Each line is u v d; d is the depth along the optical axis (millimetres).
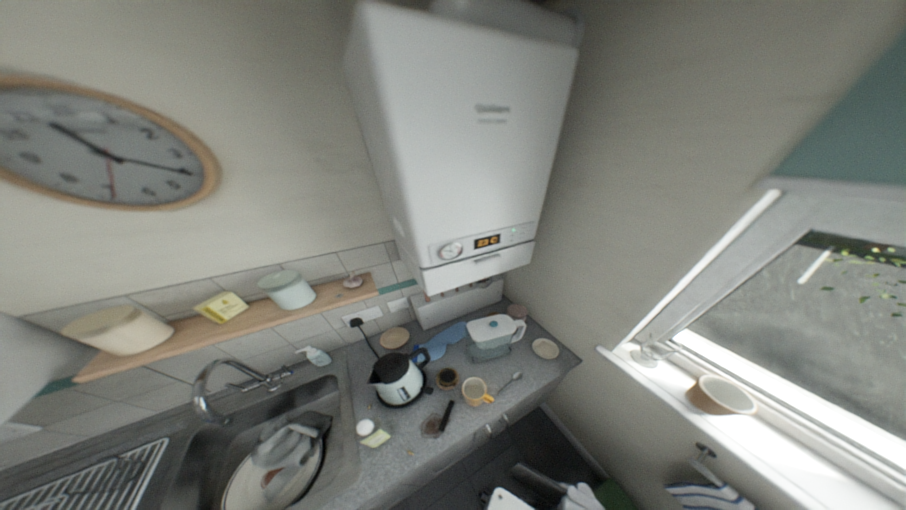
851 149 278
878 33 251
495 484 1108
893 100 248
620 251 601
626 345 784
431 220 486
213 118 432
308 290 653
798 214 414
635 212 533
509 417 1017
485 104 391
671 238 491
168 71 378
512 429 1314
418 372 784
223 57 396
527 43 364
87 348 554
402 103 333
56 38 320
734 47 333
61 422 631
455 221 519
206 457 699
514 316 997
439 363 903
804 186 311
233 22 379
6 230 398
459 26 312
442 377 807
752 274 509
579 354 913
